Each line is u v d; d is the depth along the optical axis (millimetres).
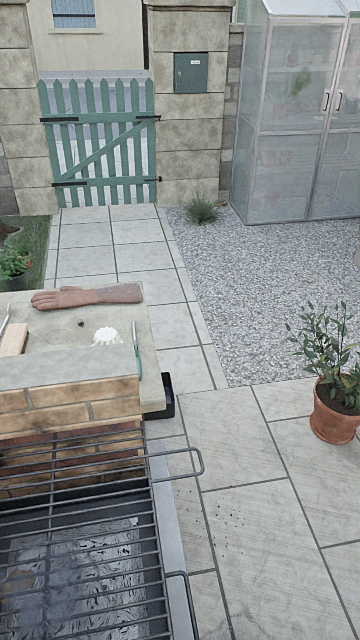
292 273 3279
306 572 1602
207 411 2202
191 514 1772
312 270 3318
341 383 1889
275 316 2846
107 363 894
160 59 3425
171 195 4156
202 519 1756
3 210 3983
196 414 2186
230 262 3396
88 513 1032
